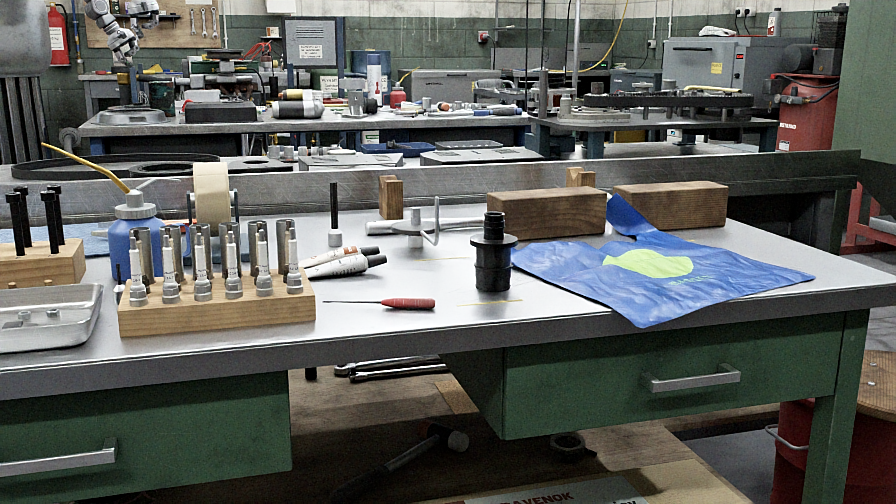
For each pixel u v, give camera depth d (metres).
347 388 2.166
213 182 1.156
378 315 0.953
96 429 0.869
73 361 0.816
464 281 1.087
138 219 1.075
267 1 6.755
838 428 1.168
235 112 3.100
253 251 0.993
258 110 3.429
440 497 1.362
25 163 1.888
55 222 1.040
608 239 1.318
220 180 1.159
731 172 1.796
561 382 1.019
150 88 3.269
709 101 2.029
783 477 1.769
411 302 0.971
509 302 1.002
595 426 1.050
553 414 1.027
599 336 0.981
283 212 1.539
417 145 2.251
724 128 2.074
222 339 0.875
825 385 1.143
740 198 1.946
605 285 1.056
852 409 1.167
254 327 0.912
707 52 5.444
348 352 0.895
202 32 6.854
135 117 3.021
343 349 0.893
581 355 1.017
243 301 0.908
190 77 4.889
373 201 1.585
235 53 4.797
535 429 1.025
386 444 1.538
